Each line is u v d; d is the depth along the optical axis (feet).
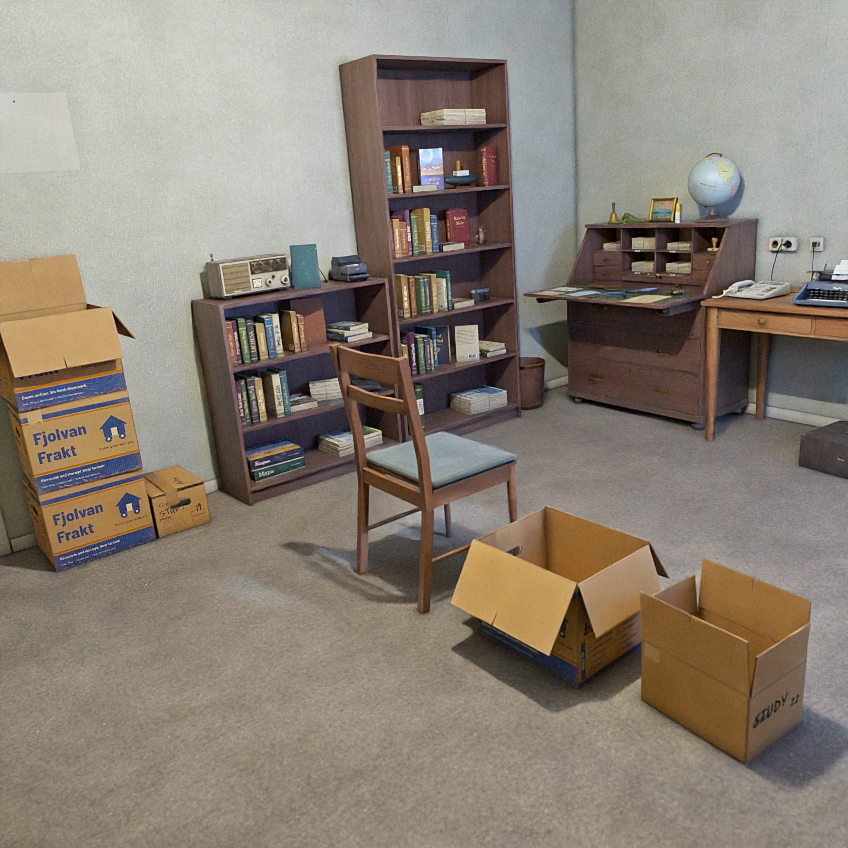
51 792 6.354
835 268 11.696
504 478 8.924
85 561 10.439
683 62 13.856
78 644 8.500
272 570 9.836
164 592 9.494
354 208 13.187
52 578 10.091
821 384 13.280
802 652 6.201
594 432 14.081
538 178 15.750
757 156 13.205
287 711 7.122
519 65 14.879
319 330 12.562
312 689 7.410
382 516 11.194
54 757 6.761
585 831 5.569
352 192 13.118
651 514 10.571
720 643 5.945
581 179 16.290
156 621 8.845
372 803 5.977
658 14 14.014
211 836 5.786
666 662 6.519
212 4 11.202
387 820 5.805
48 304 10.498
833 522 9.930
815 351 13.224
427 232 13.259
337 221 13.132
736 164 13.533
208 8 11.179
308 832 5.752
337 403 12.635
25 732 7.118
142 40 10.727
